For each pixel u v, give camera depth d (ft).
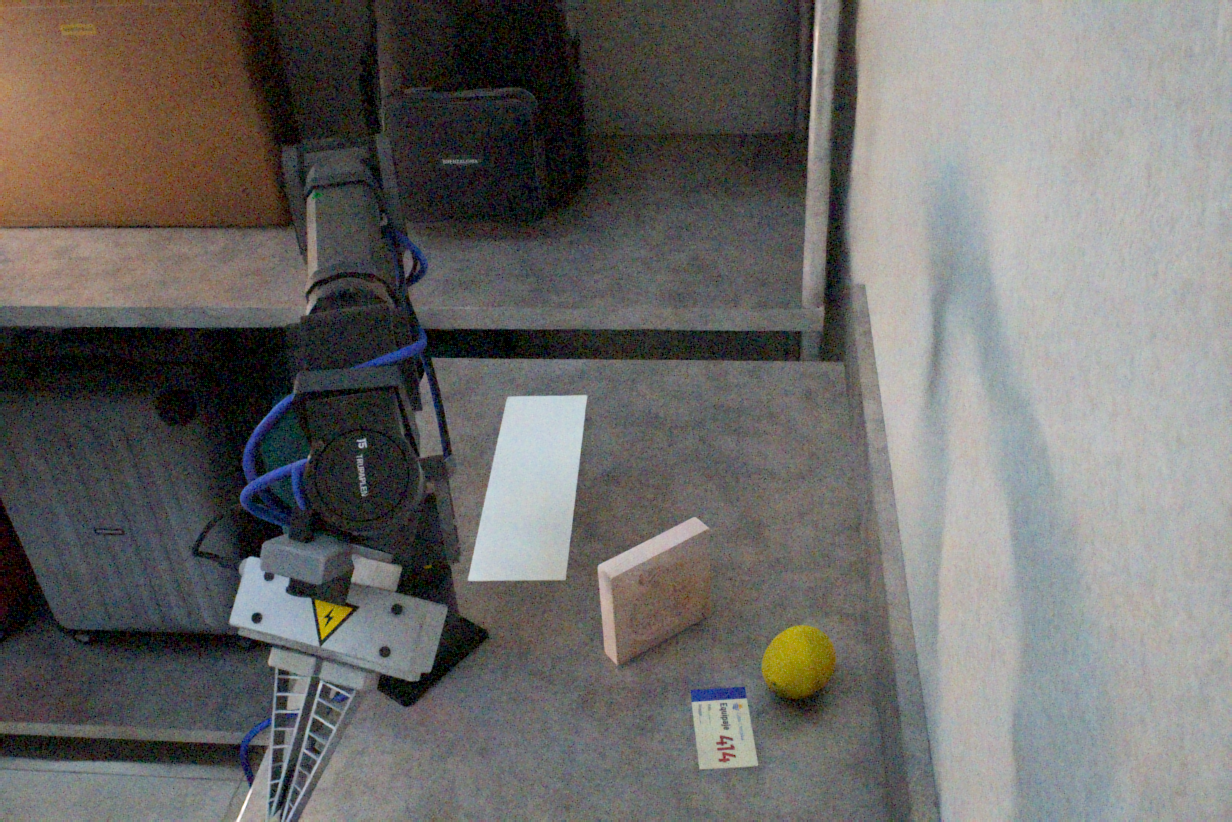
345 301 2.373
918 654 2.826
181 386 5.826
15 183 5.288
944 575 2.468
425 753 3.091
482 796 2.973
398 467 2.068
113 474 5.978
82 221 5.368
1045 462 1.637
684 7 5.675
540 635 3.414
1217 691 1.027
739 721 3.118
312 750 2.255
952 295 2.420
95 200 5.299
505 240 5.092
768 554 3.644
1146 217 1.231
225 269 5.004
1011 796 1.816
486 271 4.873
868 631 3.362
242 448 6.358
